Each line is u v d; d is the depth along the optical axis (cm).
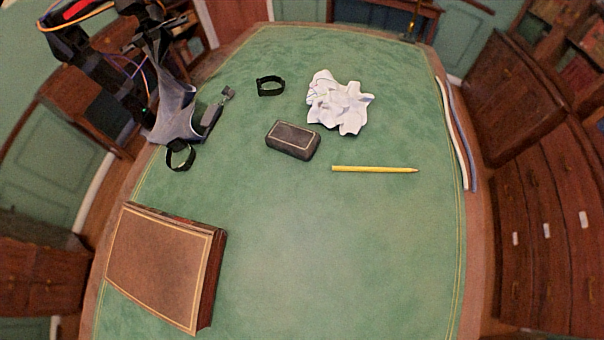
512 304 54.5
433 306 20.1
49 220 60.3
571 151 38.8
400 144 32.6
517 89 76.3
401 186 28.8
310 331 19.7
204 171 30.4
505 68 85.6
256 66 44.7
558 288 31.9
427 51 52.2
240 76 42.8
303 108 36.6
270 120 35.3
